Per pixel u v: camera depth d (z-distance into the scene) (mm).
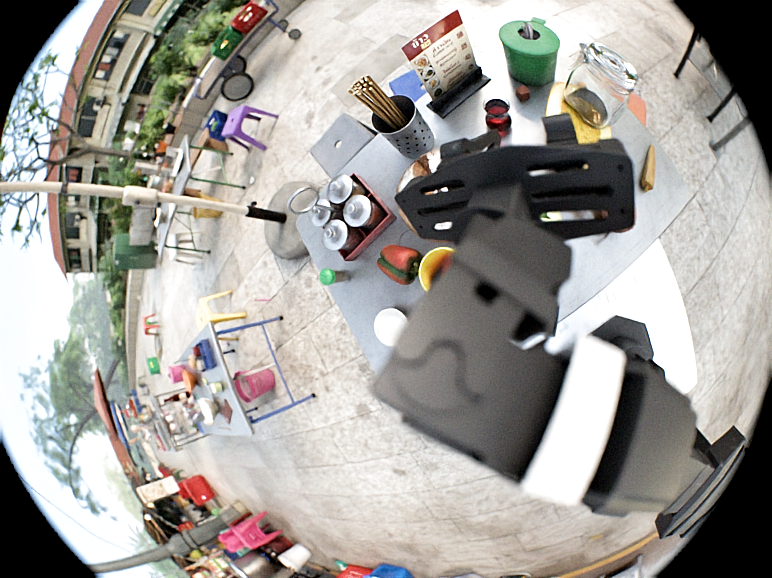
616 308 354
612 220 86
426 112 503
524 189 110
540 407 54
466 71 402
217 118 1806
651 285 305
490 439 52
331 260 645
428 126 462
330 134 922
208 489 3237
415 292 536
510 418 54
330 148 922
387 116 421
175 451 1353
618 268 326
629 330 329
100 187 457
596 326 378
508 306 64
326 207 494
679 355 247
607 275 339
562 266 70
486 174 116
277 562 1706
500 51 392
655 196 263
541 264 71
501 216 94
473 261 71
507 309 64
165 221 1514
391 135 423
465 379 56
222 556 1819
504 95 410
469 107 453
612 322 352
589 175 80
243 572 1128
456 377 59
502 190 110
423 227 179
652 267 303
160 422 1424
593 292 356
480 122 445
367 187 547
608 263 337
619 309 350
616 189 74
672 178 227
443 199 148
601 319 372
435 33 288
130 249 2815
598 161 72
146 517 1493
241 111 1319
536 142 392
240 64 1830
